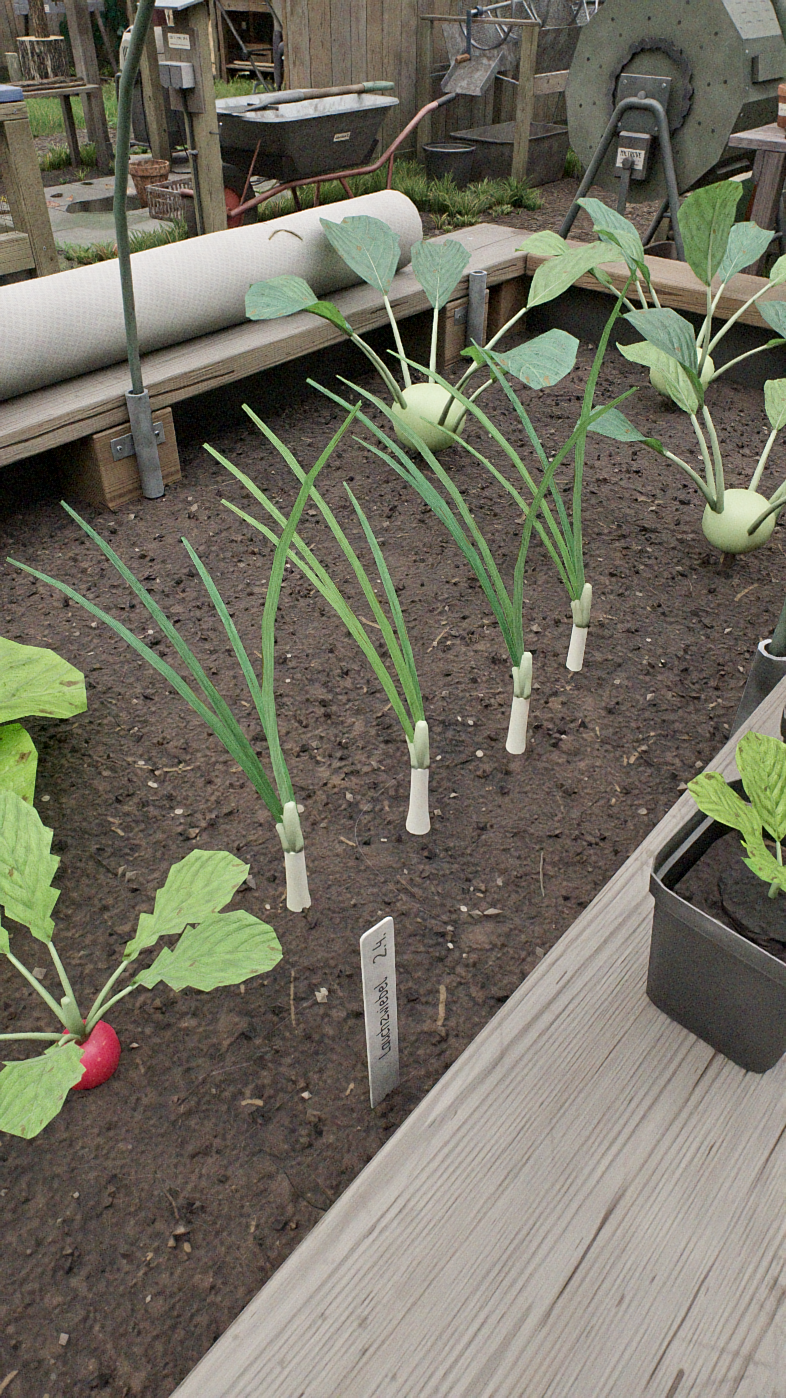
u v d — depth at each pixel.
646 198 2.966
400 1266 0.282
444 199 4.834
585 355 1.202
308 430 1.025
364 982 0.389
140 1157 0.418
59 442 0.805
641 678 0.678
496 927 0.523
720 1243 0.287
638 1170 0.304
